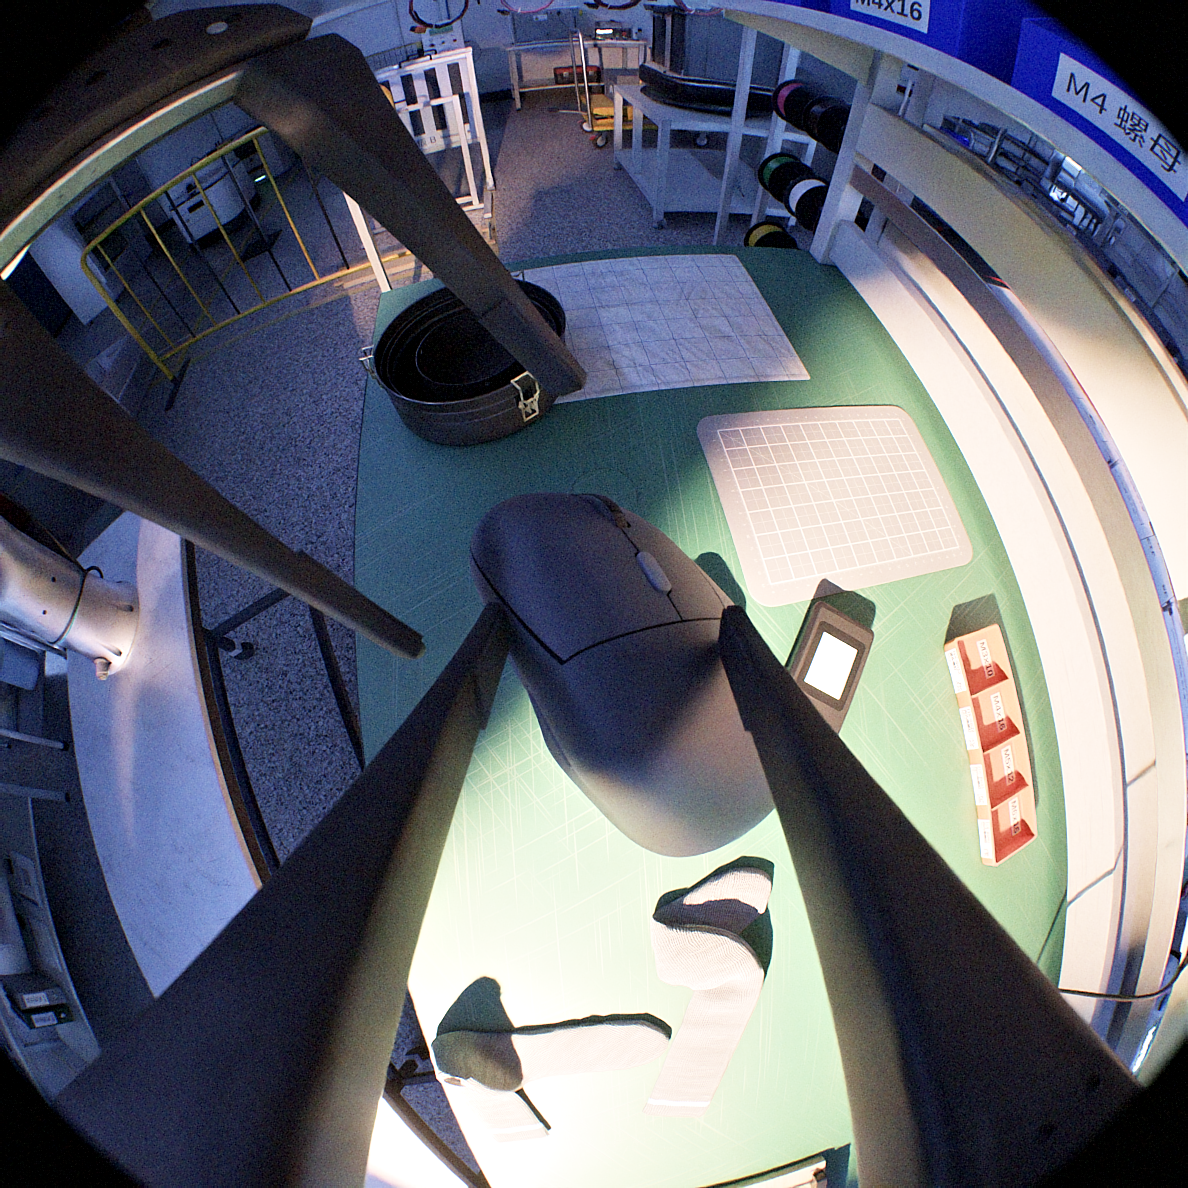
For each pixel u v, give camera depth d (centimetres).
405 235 8.8
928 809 36.5
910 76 33.5
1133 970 15.2
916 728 39.2
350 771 113.0
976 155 28.4
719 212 127.2
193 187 174.5
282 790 110.8
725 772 10.5
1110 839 24.2
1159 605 20.6
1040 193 203.8
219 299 193.2
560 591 10.0
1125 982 15.4
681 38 99.1
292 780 111.8
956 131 178.0
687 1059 29.1
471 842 37.5
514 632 10.4
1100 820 26.4
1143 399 17.8
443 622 43.9
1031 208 25.0
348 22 155.3
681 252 62.0
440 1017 31.6
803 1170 20.5
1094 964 19.5
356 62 5.5
